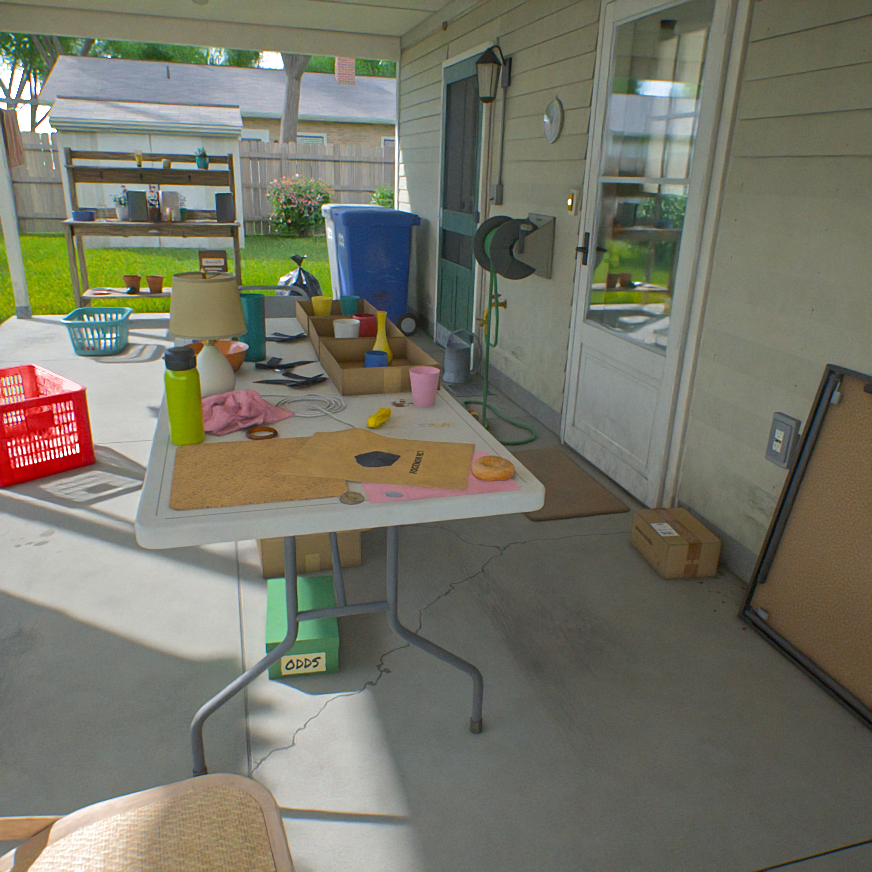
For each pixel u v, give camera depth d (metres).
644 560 2.671
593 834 1.548
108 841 0.954
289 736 1.787
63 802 1.582
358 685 1.972
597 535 2.846
